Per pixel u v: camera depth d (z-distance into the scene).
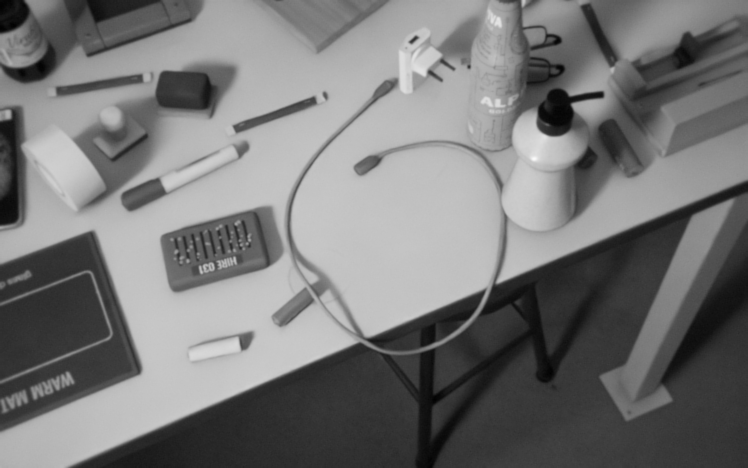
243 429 1.754
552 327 1.817
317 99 1.070
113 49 1.127
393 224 0.992
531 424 1.729
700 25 1.095
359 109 1.058
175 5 1.127
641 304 1.830
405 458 1.711
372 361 1.804
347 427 1.744
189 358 0.921
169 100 1.056
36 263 0.988
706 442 1.698
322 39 1.099
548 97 0.842
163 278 0.977
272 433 1.747
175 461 1.733
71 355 0.936
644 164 1.010
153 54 1.121
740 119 1.010
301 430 1.747
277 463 1.720
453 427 1.733
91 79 1.107
